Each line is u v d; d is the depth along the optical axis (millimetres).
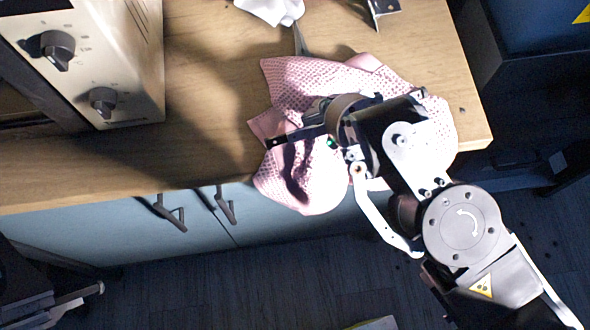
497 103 942
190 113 617
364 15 677
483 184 1336
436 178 318
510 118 928
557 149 1136
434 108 585
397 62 643
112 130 610
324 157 553
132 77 488
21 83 470
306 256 1380
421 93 455
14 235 822
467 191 318
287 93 573
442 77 632
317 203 611
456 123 604
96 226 843
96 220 807
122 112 554
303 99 542
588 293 1323
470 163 1143
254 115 614
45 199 573
